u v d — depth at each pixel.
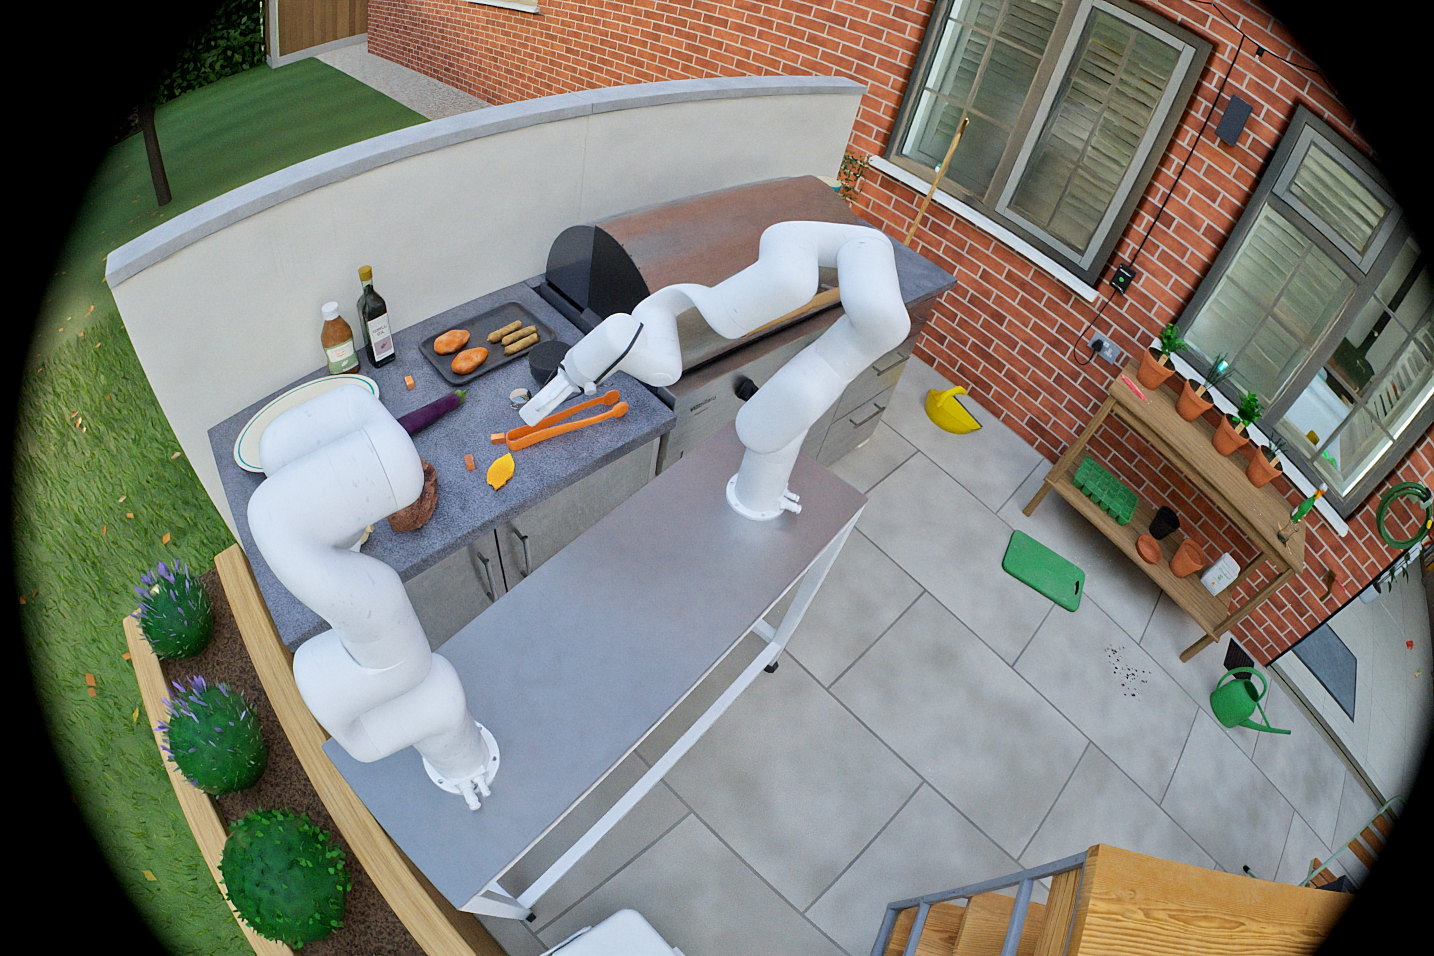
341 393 0.556
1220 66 1.447
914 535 2.528
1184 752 2.088
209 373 1.042
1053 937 0.866
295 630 0.916
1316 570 2.062
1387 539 1.638
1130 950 0.736
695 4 2.948
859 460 2.728
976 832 1.799
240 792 1.115
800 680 2.049
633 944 1.176
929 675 2.144
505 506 1.169
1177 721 2.180
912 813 1.817
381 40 5.887
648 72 3.493
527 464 1.240
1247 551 2.338
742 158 1.884
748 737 1.895
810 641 2.147
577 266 1.440
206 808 1.021
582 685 1.004
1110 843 1.811
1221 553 2.456
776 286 0.827
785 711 1.972
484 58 4.596
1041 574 2.497
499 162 1.296
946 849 1.752
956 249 2.810
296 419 0.524
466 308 1.509
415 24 5.129
